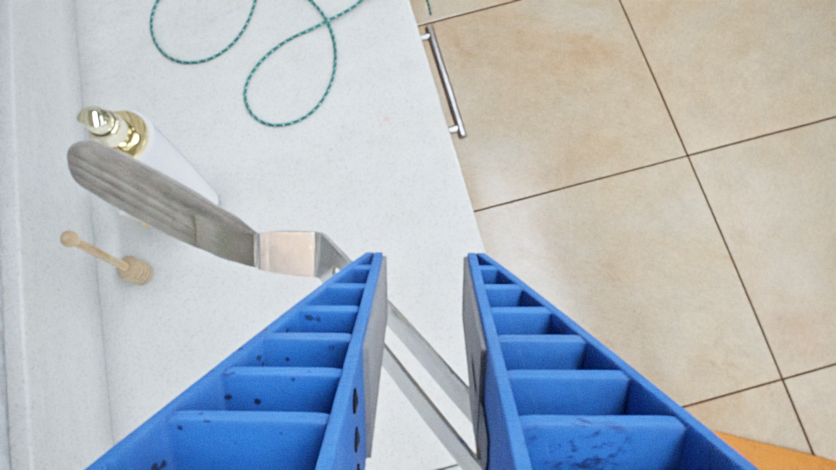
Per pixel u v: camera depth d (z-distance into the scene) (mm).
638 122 1423
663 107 1430
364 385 104
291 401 93
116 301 511
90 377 467
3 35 479
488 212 1384
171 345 496
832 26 1462
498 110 1458
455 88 1484
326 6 584
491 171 1413
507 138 1435
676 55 1468
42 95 502
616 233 1348
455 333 482
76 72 573
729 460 71
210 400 89
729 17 1489
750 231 1327
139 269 496
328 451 72
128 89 572
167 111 562
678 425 78
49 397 412
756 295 1286
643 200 1366
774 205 1341
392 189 523
